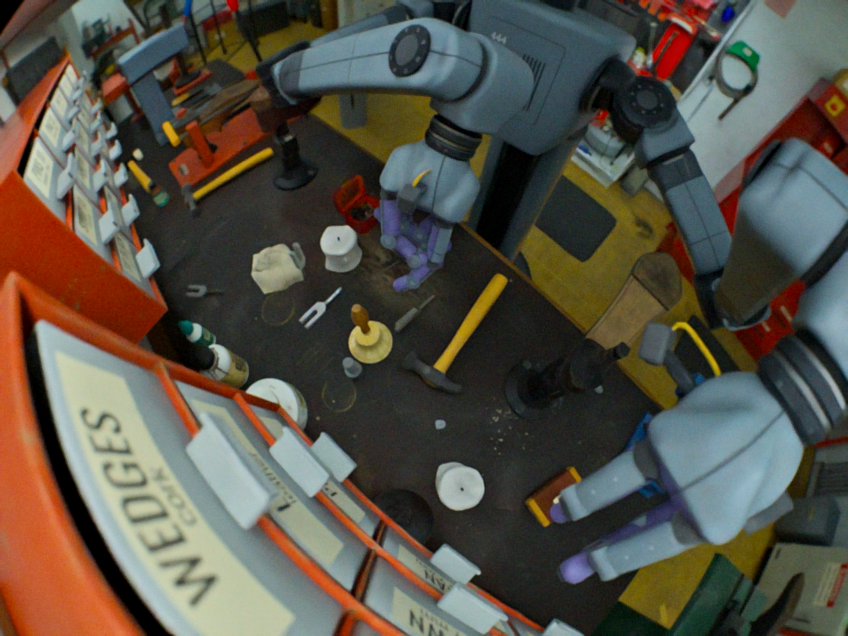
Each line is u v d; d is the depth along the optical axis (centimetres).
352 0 166.0
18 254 5.8
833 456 161.8
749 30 83.8
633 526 19.3
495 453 56.2
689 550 139.7
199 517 7.3
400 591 15.2
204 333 47.7
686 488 11.7
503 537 51.4
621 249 196.8
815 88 72.7
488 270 68.1
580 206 201.5
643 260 39.9
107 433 5.5
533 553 51.2
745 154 148.2
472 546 50.0
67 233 9.6
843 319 8.1
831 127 78.0
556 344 65.5
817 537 112.2
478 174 193.9
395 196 33.4
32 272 7.6
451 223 34.8
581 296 177.4
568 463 58.0
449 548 25.6
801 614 78.3
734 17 83.0
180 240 56.3
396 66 19.3
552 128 52.3
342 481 27.4
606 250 193.4
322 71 25.2
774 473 10.3
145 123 65.7
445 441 55.3
